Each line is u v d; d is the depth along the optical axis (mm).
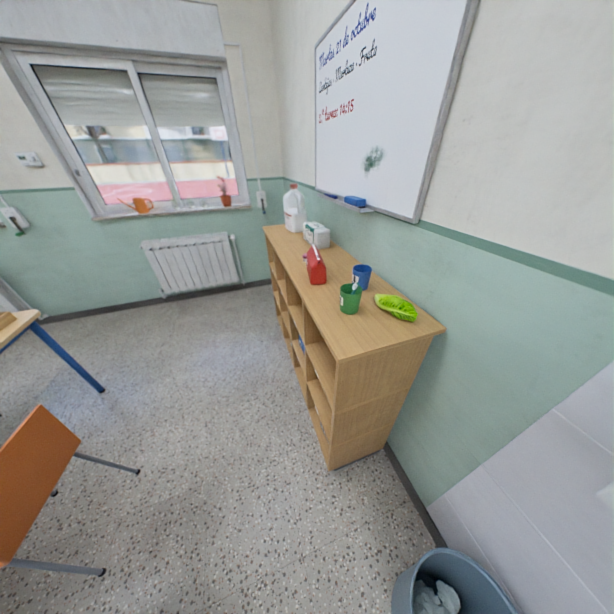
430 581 826
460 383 636
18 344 1960
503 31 391
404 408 943
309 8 1017
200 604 797
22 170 1588
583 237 350
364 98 756
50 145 1574
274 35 1554
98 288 2184
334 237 1278
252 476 1114
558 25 330
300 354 1305
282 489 1068
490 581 605
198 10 1450
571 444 419
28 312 1153
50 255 1914
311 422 1334
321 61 980
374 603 792
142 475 1127
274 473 1123
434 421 777
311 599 802
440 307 649
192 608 791
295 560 880
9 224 1723
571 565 460
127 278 2219
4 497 610
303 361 1260
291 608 786
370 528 951
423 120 559
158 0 1380
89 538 943
